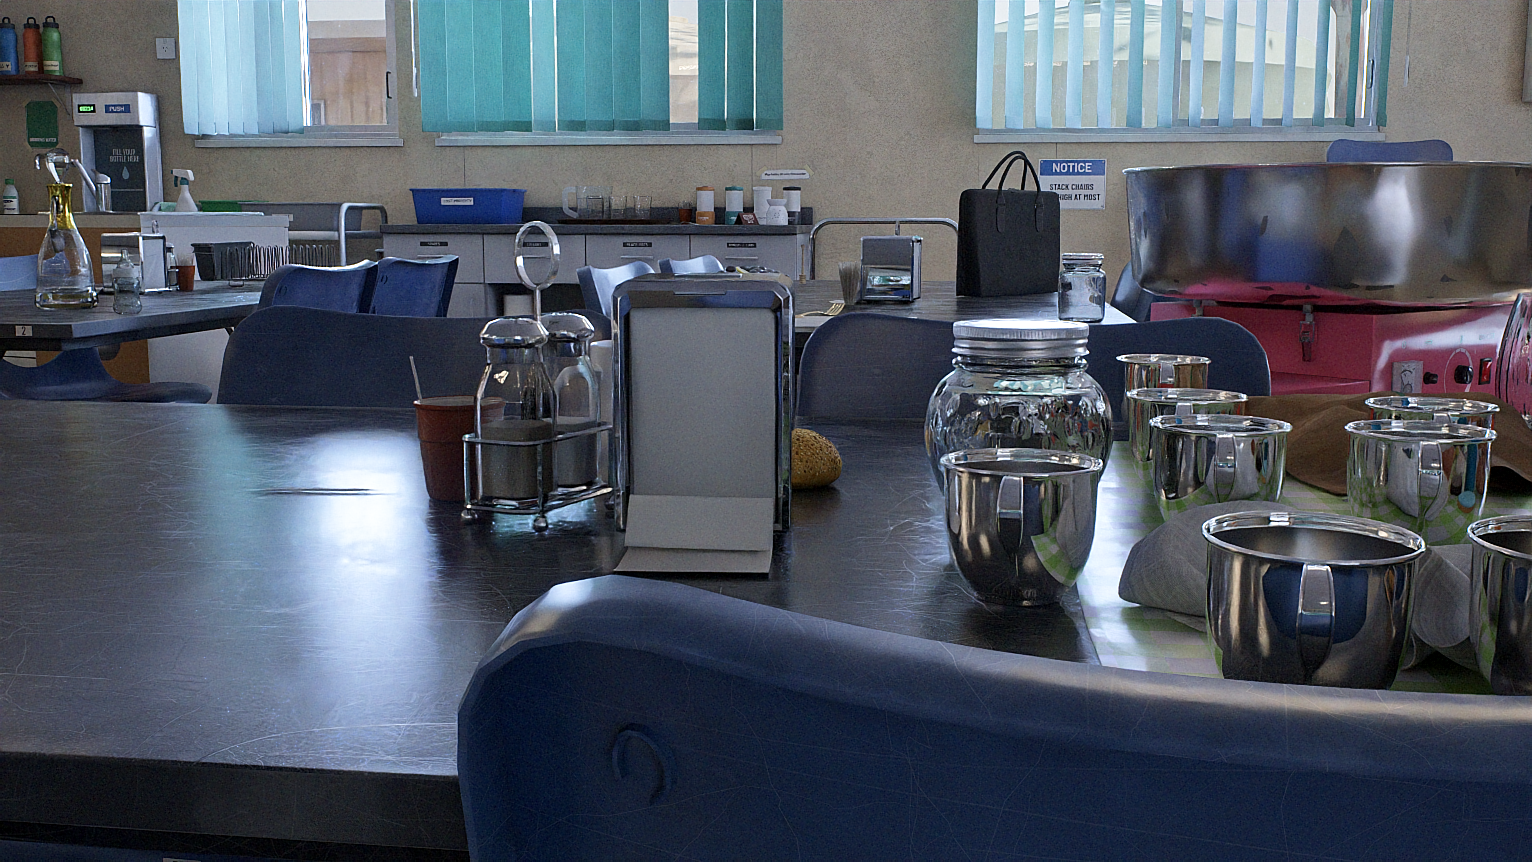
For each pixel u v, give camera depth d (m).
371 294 3.377
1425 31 5.503
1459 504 0.763
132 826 0.491
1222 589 0.521
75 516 0.887
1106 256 5.782
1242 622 0.513
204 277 3.899
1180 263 1.729
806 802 0.372
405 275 3.652
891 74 5.799
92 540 0.820
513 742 0.416
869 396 1.436
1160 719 0.311
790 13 5.820
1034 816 0.350
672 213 5.979
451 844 0.475
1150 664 0.592
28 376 3.959
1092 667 0.331
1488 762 0.292
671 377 0.803
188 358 4.558
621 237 5.506
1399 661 0.511
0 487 0.982
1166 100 5.602
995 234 3.454
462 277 5.614
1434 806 0.325
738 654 0.335
